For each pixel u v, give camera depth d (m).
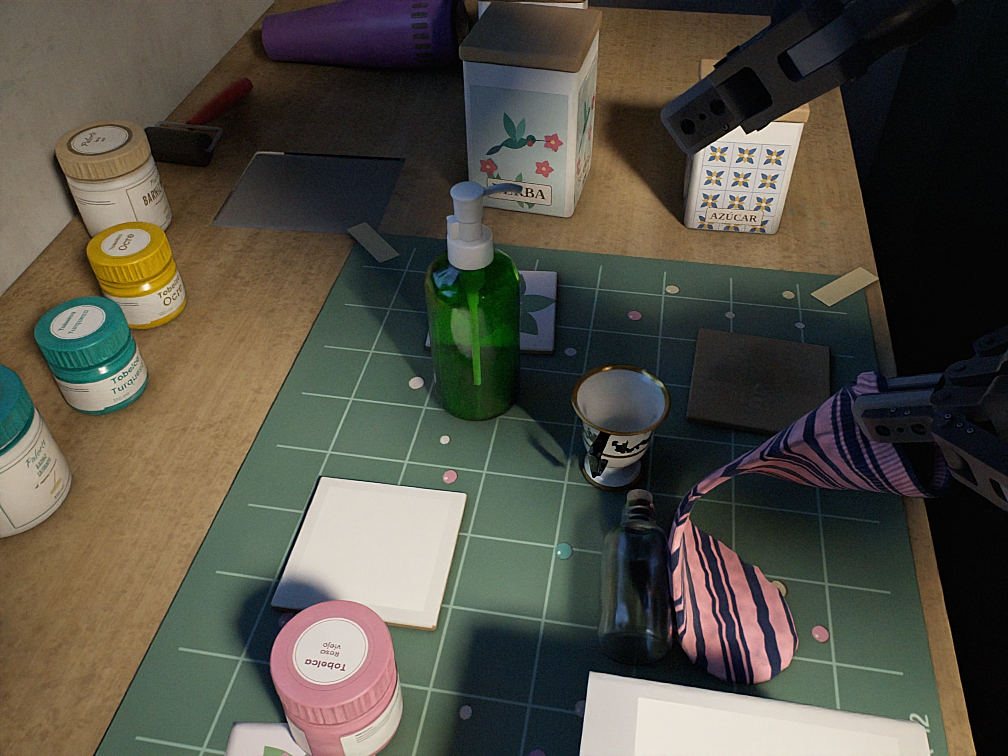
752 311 0.680
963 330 1.798
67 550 0.532
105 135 0.725
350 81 0.976
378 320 0.678
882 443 0.407
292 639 0.415
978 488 0.337
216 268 0.733
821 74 0.257
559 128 0.718
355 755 0.424
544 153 0.738
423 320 0.677
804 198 0.797
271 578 0.513
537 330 0.658
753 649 0.470
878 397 0.389
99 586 0.514
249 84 0.942
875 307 0.686
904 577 0.508
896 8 0.254
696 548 0.516
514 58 0.686
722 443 0.583
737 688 0.461
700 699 0.358
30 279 0.725
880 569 0.512
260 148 0.873
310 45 0.968
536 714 0.452
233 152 0.868
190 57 0.986
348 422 0.601
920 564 0.518
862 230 0.760
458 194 0.500
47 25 0.753
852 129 1.896
